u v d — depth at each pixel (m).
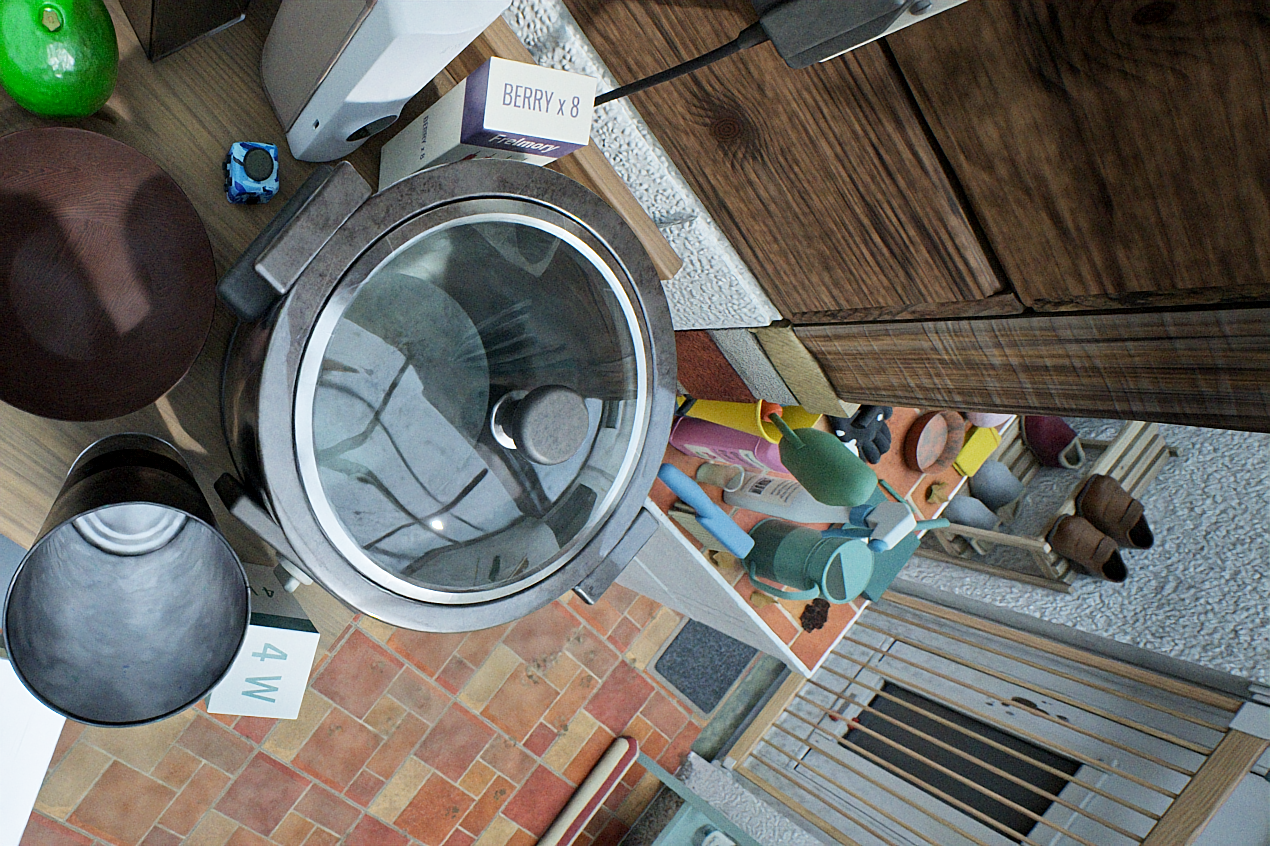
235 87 0.379
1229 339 0.261
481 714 1.684
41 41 0.285
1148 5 0.202
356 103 0.302
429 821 1.712
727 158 0.349
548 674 1.718
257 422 0.262
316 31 0.294
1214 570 1.360
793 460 0.545
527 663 1.692
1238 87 0.203
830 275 0.367
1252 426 0.283
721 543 0.876
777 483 0.859
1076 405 0.331
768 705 1.885
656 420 0.316
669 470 0.799
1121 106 0.225
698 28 0.301
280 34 0.329
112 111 0.364
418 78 0.281
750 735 1.872
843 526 0.980
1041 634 1.575
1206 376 0.278
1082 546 1.403
